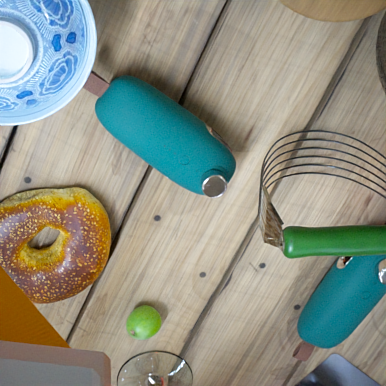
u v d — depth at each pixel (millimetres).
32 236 612
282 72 581
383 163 620
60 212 603
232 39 568
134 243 645
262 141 607
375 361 717
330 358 711
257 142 607
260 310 683
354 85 588
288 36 568
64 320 679
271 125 601
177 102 589
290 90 588
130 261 653
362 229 500
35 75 490
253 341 699
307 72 582
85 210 605
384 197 580
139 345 695
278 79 584
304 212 638
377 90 591
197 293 671
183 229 641
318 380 723
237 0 554
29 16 472
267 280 668
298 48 573
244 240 657
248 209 635
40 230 611
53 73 494
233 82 583
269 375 718
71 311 675
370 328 698
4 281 166
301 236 496
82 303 671
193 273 662
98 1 551
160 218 635
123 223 646
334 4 456
